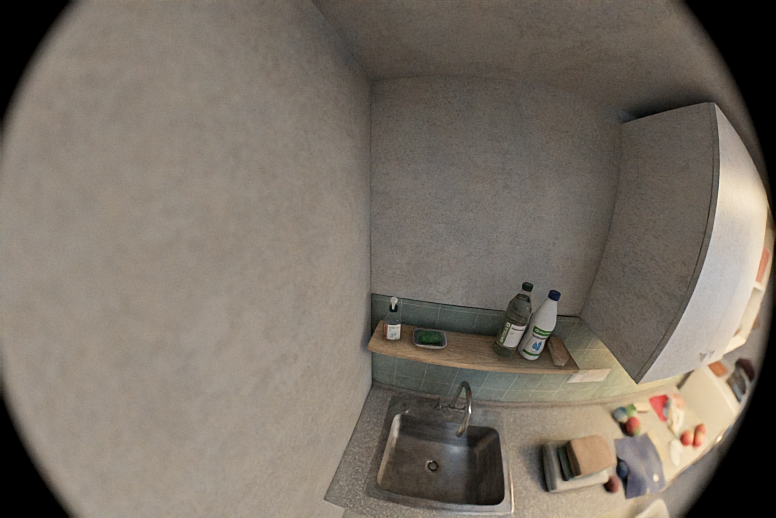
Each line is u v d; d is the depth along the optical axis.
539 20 0.136
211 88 0.111
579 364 0.539
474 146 0.466
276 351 0.258
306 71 0.225
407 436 0.834
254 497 0.157
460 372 0.738
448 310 0.656
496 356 0.536
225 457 0.139
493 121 0.422
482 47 0.265
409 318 0.718
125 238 0.075
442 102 0.446
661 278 0.182
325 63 0.261
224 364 0.168
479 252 0.564
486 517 0.288
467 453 0.699
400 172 0.559
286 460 0.256
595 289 0.433
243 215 0.189
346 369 0.559
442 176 0.525
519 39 0.204
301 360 0.324
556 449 0.408
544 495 0.281
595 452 0.268
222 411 0.154
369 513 0.359
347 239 0.482
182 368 0.119
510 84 0.362
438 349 0.586
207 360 0.148
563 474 0.300
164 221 0.106
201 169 0.130
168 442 0.081
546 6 0.100
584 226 0.416
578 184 0.388
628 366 0.232
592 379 0.524
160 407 0.087
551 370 0.435
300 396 0.319
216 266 0.162
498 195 0.490
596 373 0.509
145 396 0.077
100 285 0.057
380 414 0.771
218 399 0.153
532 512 0.241
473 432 0.685
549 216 0.453
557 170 0.402
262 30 0.127
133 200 0.078
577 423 0.501
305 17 0.174
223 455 0.137
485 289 0.596
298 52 0.195
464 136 0.464
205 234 0.147
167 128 0.088
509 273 0.552
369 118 0.515
